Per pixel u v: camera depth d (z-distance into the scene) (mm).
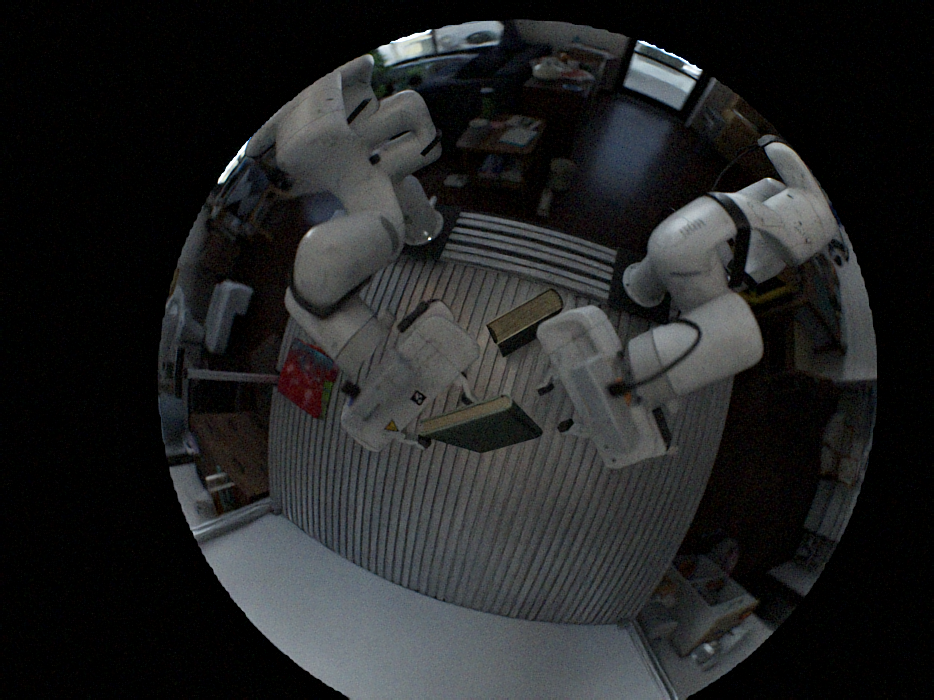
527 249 637
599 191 1411
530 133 899
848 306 574
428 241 624
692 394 665
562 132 1040
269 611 197
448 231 632
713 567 1119
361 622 403
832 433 888
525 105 875
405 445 658
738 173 1452
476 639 501
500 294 672
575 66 691
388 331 274
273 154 985
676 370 213
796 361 924
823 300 676
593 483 656
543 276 634
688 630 686
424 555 658
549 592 646
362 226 186
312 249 152
